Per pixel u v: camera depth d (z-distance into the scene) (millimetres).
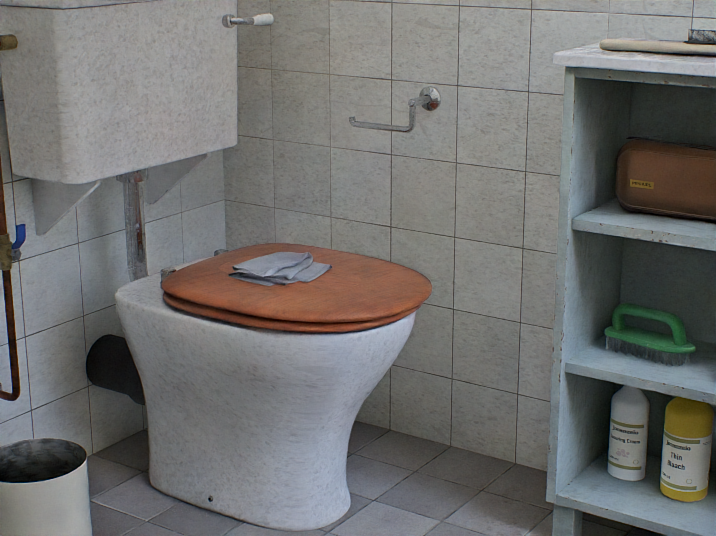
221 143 2445
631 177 2036
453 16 2354
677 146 2013
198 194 2710
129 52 2191
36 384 2401
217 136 2431
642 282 2247
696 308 2201
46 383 2422
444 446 2594
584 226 2029
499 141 2362
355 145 2551
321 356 2047
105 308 2526
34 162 2183
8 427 2358
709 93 2097
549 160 2312
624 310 2137
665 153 2005
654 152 2013
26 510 1957
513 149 2349
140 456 2552
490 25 2315
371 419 2698
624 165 2039
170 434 2343
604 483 2208
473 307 2483
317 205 2642
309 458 2210
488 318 2469
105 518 2296
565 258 2048
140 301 2206
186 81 2328
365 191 2564
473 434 2556
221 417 2237
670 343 2090
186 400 2269
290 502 2236
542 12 2250
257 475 2240
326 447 2214
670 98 2137
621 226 1992
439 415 2593
